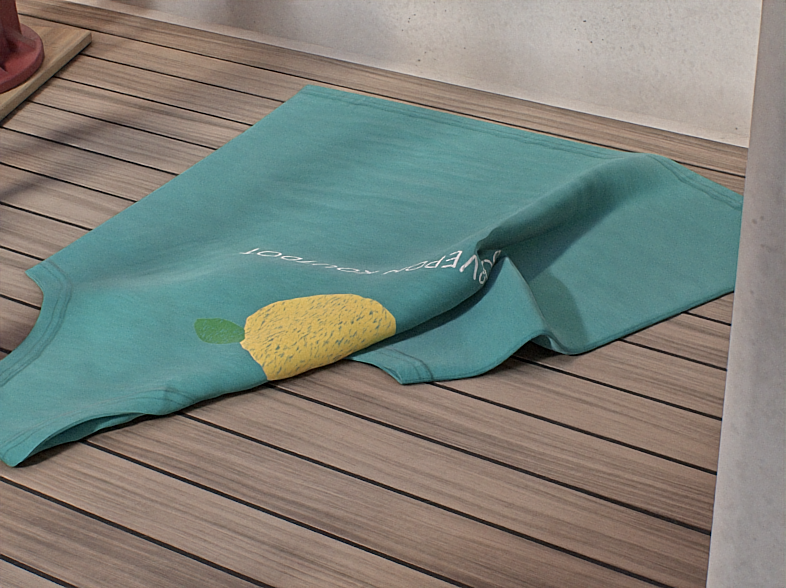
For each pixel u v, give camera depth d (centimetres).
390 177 122.4
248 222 116.7
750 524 46.7
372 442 93.9
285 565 84.6
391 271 106.7
